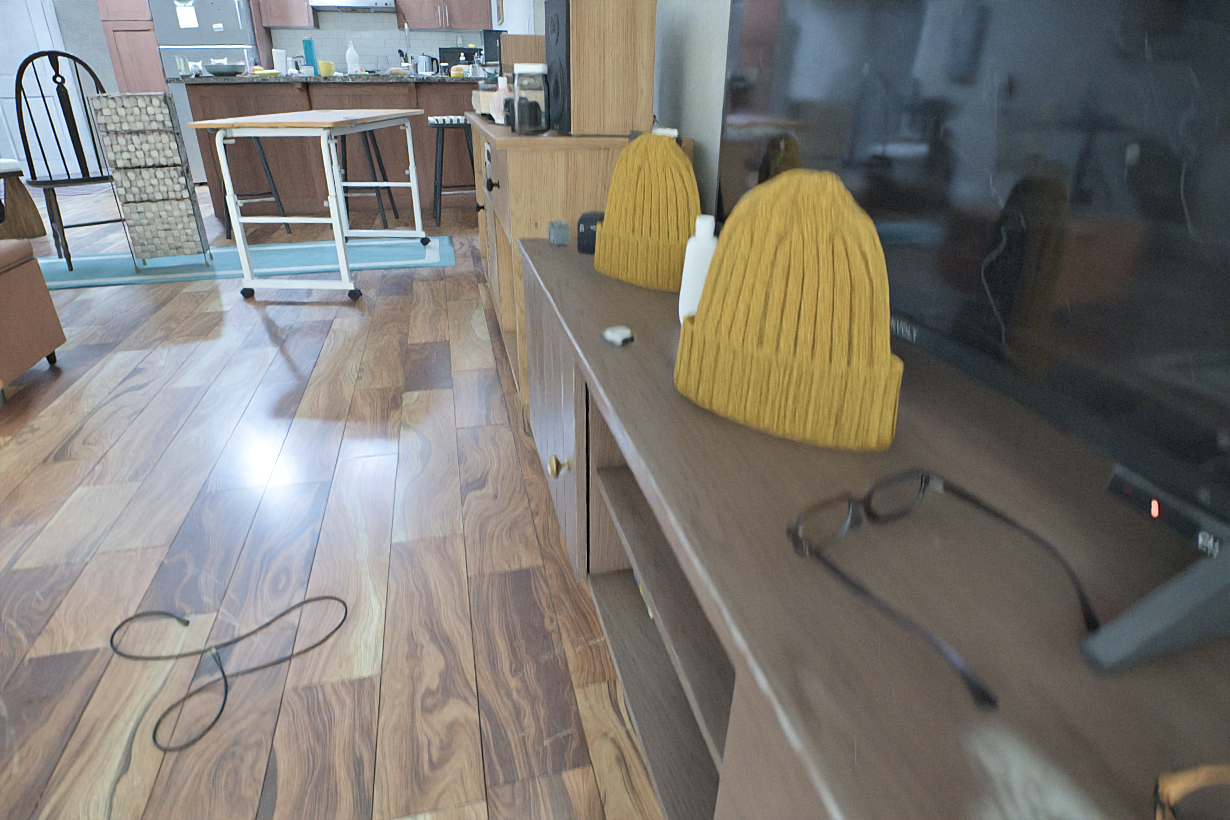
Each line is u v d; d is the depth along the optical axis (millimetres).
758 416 585
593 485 935
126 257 3431
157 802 824
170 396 1916
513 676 1034
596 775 885
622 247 999
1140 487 402
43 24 5549
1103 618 379
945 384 687
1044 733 309
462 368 2145
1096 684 335
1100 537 450
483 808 838
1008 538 449
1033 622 376
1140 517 473
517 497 1485
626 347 764
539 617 1152
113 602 1148
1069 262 439
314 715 956
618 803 849
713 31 1439
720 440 568
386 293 2888
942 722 315
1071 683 336
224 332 2414
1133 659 342
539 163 1379
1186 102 353
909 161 584
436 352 2267
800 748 302
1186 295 366
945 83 530
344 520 1392
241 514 1400
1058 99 432
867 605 388
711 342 595
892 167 607
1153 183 377
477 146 2678
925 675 341
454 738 931
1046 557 430
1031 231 466
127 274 3122
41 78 5721
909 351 772
